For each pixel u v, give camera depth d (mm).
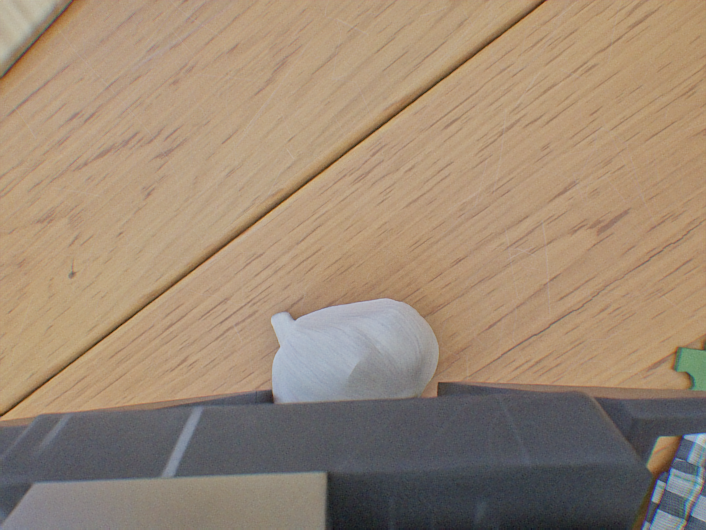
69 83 166
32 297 176
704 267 138
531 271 146
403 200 151
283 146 156
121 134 165
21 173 172
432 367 128
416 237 151
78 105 166
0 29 162
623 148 139
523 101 142
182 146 161
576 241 143
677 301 140
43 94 168
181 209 163
